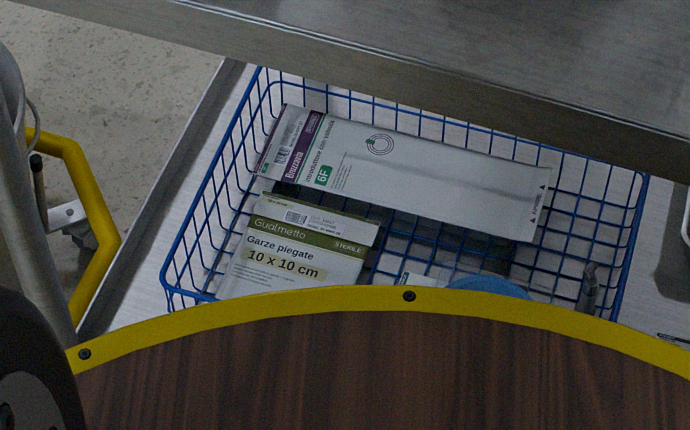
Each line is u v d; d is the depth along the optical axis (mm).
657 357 592
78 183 1636
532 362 591
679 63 689
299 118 1404
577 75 684
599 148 693
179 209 1380
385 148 1380
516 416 575
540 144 1357
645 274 1330
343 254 1326
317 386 585
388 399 581
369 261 1342
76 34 1931
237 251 1329
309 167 1367
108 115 1843
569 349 594
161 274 1216
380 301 610
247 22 714
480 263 1340
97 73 1887
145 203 1348
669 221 1367
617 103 674
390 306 609
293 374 588
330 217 1351
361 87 723
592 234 1358
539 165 1409
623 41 698
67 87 1873
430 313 605
